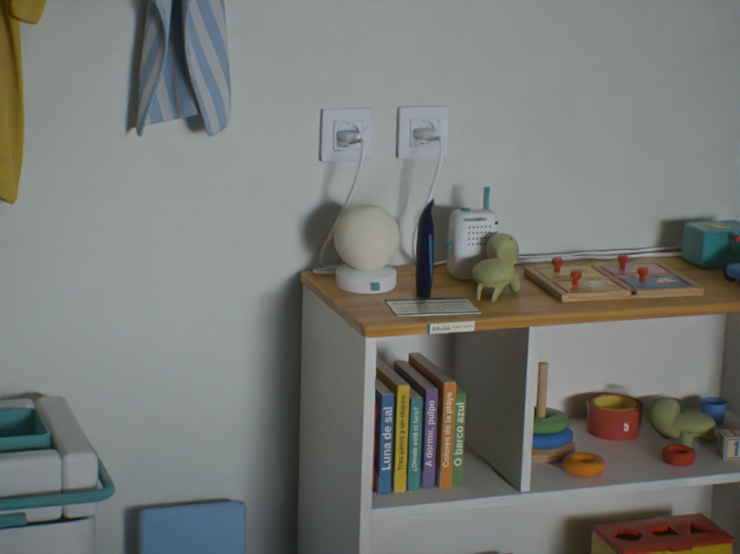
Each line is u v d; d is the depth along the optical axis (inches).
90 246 115.81
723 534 126.29
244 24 115.41
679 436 123.65
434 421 114.49
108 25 112.73
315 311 118.12
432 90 120.51
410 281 118.54
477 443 121.70
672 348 130.34
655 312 114.42
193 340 119.55
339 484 115.33
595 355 128.50
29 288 115.24
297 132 118.28
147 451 120.45
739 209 130.09
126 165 115.26
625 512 132.50
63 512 105.61
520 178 124.09
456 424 115.22
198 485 122.19
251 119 117.09
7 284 114.73
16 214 113.82
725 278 120.59
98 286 116.63
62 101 112.99
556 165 124.70
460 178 122.69
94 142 114.25
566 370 128.07
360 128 119.07
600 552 126.29
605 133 125.27
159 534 119.38
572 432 122.50
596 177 125.88
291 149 118.44
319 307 117.26
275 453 123.39
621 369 129.45
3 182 109.63
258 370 121.51
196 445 121.44
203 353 119.99
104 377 118.25
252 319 120.49
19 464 103.82
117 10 112.67
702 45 125.95
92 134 114.09
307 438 121.34
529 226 125.19
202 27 112.17
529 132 123.46
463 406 115.05
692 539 125.30
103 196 115.28
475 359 121.22
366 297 114.62
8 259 114.36
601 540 126.04
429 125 120.90
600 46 123.54
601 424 124.91
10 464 103.67
